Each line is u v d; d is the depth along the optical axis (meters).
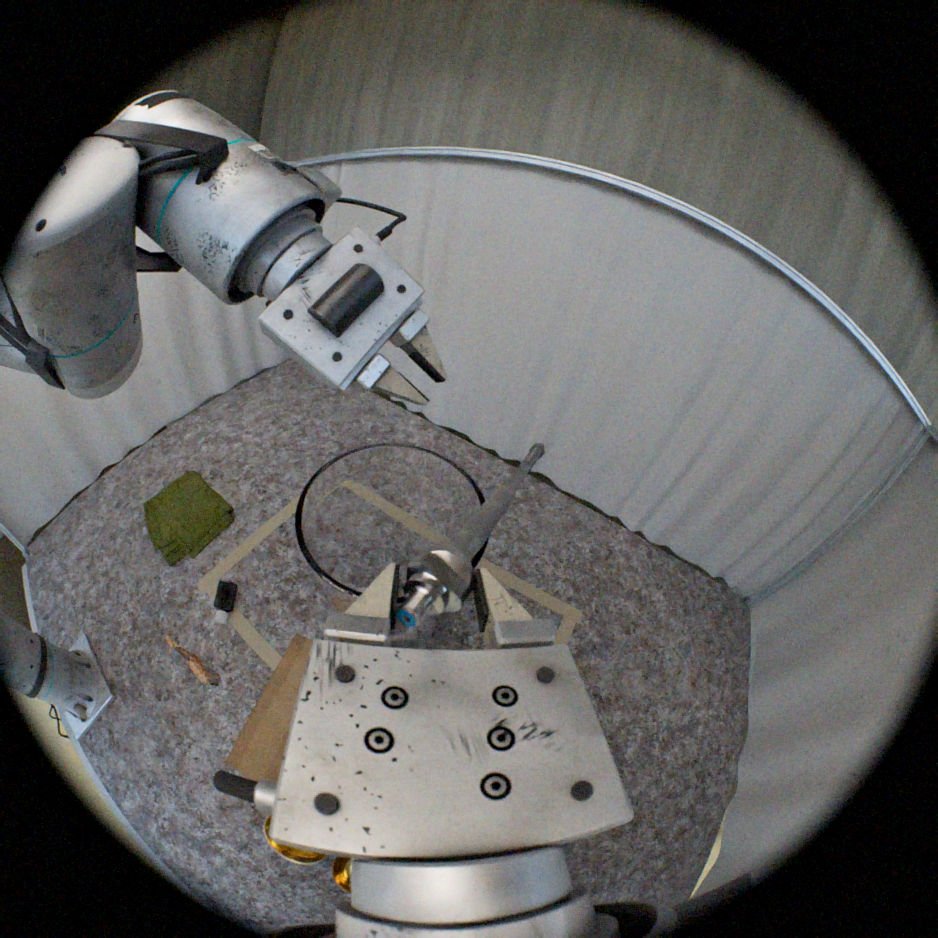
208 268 0.119
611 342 0.608
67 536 0.395
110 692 0.245
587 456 0.794
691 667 0.551
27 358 0.057
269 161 0.103
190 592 0.470
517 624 0.116
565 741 0.067
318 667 0.081
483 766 0.060
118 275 0.090
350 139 0.584
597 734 0.069
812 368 0.365
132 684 0.291
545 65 0.288
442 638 0.550
